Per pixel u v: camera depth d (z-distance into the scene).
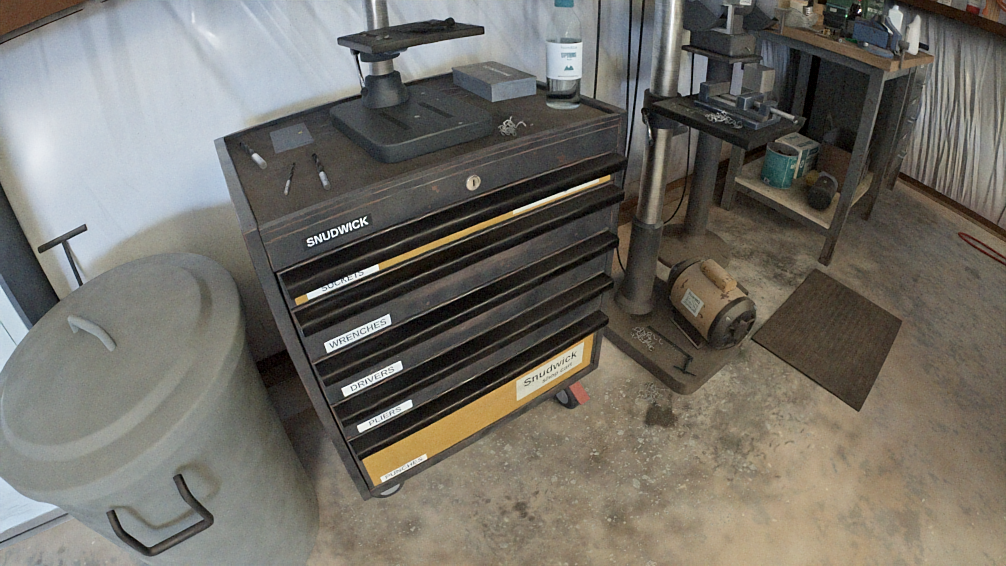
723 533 0.950
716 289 1.309
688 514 1.005
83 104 0.742
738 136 0.876
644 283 1.462
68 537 0.841
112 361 0.565
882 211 2.133
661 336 1.424
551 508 1.051
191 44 0.847
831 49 1.361
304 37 1.002
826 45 1.371
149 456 0.479
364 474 0.888
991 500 0.814
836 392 1.232
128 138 0.850
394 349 0.730
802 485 1.016
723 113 0.926
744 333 1.332
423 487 1.104
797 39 1.460
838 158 1.838
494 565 0.938
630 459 1.147
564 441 1.205
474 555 0.959
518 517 1.035
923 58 1.584
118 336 0.607
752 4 1.259
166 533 0.567
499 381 0.936
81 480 0.421
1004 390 1.101
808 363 1.336
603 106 0.849
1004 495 0.811
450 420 0.963
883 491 0.944
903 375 1.249
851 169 1.504
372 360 0.714
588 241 0.933
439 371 0.820
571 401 1.236
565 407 1.276
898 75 1.426
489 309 0.815
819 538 0.887
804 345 1.400
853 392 1.219
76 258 0.868
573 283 0.981
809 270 1.735
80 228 0.841
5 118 0.625
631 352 1.415
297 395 1.333
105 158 0.830
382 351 0.719
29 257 0.763
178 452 0.539
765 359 1.381
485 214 0.709
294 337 0.649
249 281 1.219
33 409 0.476
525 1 1.298
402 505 1.062
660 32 1.036
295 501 0.875
